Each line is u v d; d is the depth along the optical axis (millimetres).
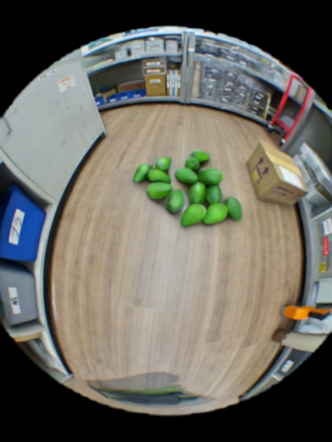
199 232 384
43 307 210
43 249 288
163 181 407
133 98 733
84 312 282
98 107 731
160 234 382
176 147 523
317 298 158
